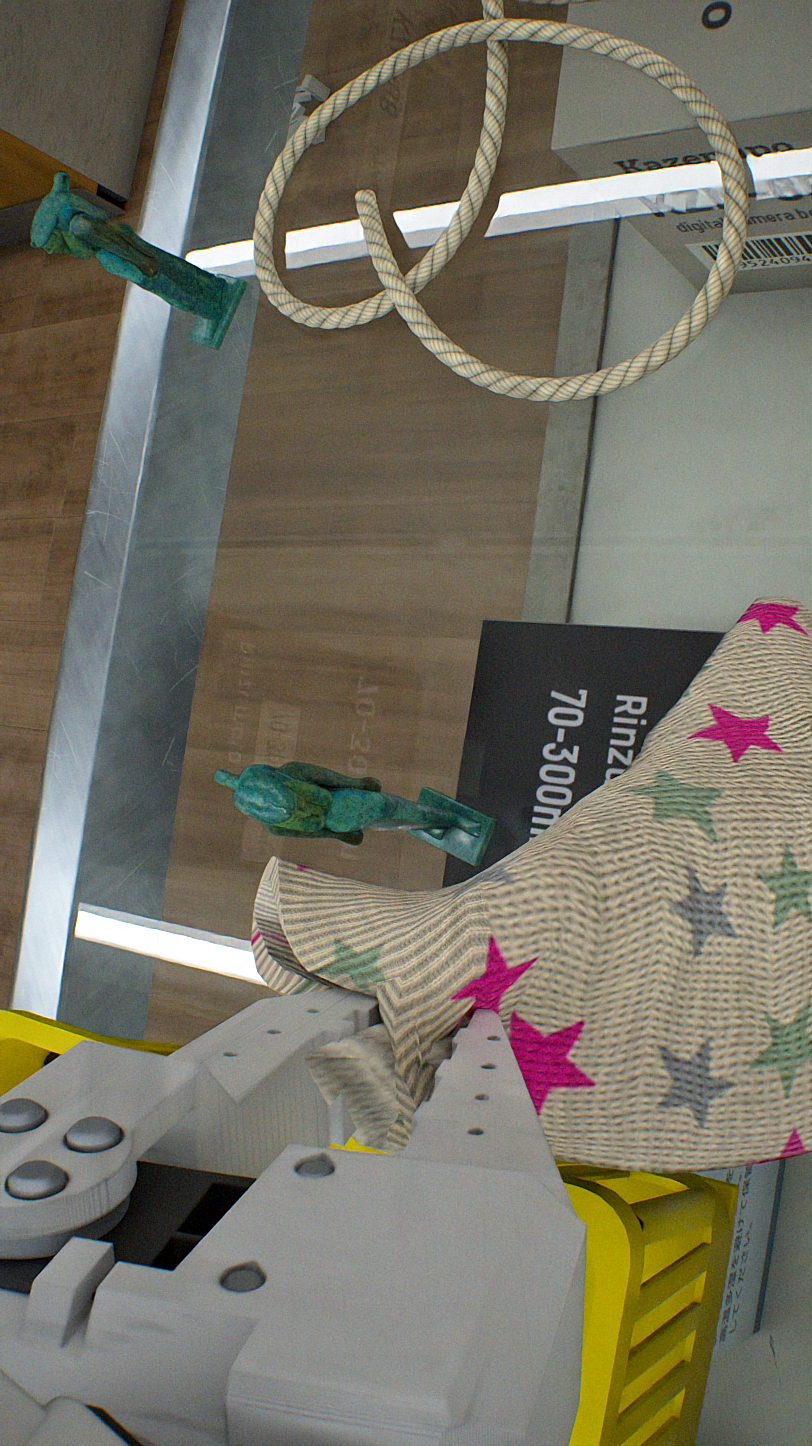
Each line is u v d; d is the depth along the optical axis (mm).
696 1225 282
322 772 320
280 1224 130
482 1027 195
